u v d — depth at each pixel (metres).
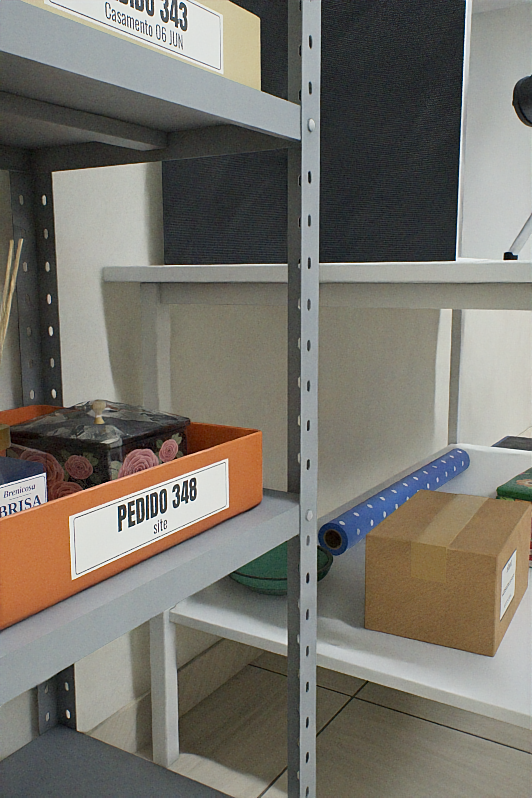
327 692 1.401
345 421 1.806
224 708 1.352
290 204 0.769
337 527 1.370
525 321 3.182
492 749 1.236
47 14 0.458
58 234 1.018
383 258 0.956
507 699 0.917
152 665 1.176
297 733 0.853
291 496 0.800
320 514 1.734
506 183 1.365
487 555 0.998
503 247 1.382
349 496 1.858
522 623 1.115
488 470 1.980
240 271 0.955
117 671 1.188
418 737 1.267
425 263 0.829
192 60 0.619
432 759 1.210
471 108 1.379
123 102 0.692
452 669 0.985
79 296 1.059
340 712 1.339
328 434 1.736
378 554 1.070
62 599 0.542
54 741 1.024
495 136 1.364
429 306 0.877
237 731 1.284
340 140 0.966
